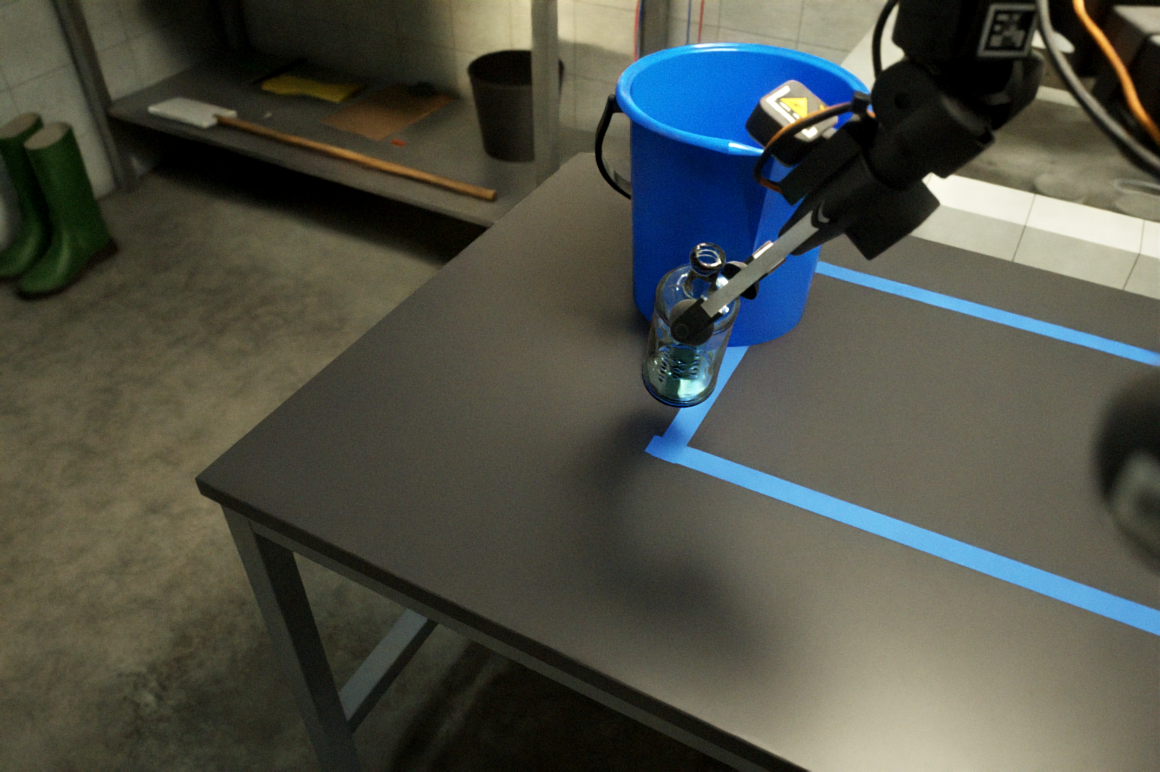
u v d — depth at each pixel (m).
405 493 0.889
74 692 1.517
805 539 0.847
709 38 2.249
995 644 0.762
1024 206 1.327
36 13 2.429
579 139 2.487
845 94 1.003
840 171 0.618
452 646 1.591
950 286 1.162
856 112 0.584
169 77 2.809
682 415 0.975
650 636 0.767
